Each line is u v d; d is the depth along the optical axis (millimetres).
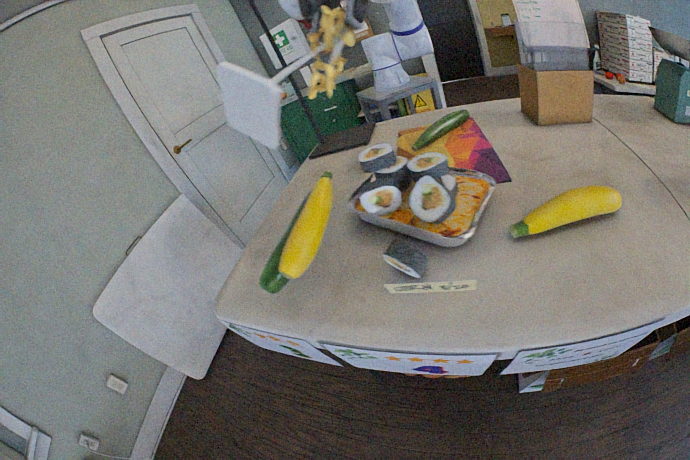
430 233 299
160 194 1217
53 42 363
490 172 387
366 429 701
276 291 323
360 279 338
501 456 436
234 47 1748
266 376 1019
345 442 682
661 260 125
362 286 328
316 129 765
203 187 1525
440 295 270
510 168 375
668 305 92
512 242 275
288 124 2163
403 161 371
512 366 227
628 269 157
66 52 478
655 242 143
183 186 1356
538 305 203
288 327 322
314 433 742
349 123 2011
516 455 412
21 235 418
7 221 339
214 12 1463
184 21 1213
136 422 742
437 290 221
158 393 941
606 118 343
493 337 206
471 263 283
